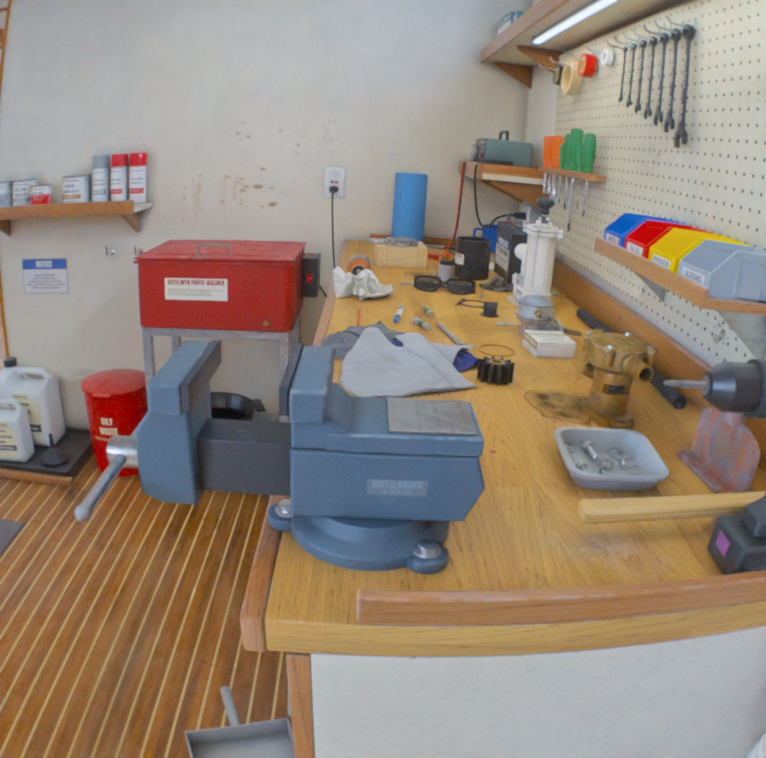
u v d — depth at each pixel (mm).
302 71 2081
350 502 542
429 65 2084
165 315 1945
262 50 2045
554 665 489
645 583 473
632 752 556
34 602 1547
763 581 468
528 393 951
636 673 501
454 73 2095
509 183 1836
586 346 870
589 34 1360
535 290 1423
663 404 935
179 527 2025
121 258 2307
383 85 2109
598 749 548
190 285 1912
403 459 528
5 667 1276
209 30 2005
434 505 545
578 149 1383
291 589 499
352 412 560
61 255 2290
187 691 1342
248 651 1511
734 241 790
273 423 579
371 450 524
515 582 522
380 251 1819
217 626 1590
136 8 1949
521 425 839
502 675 490
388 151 2198
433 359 1008
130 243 2287
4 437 2173
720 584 466
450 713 508
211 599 1696
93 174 2110
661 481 700
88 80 2043
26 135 2103
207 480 554
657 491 678
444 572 534
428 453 526
